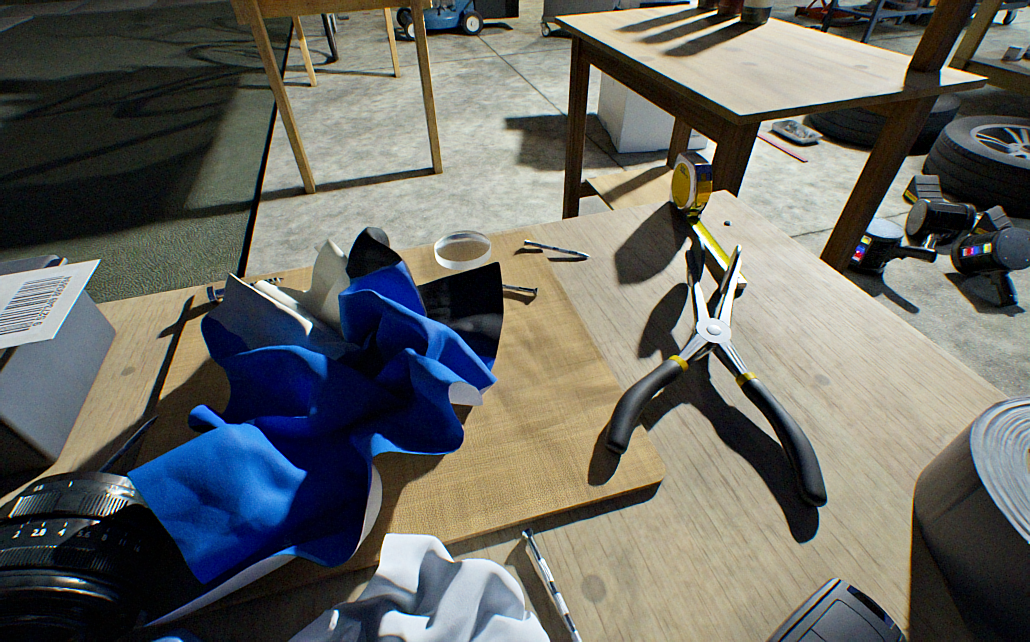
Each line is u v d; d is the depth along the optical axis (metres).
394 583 0.199
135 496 0.214
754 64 0.926
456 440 0.220
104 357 0.346
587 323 0.364
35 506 0.191
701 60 0.956
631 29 1.173
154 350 0.354
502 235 0.450
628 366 0.330
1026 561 0.191
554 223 0.472
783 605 0.220
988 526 0.205
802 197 2.091
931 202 1.780
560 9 4.202
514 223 1.990
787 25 1.162
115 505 0.203
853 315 0.363
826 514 0.250
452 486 0.263
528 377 0.319
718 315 0.340
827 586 0.214
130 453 0.289
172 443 0.288
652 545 0.241
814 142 2.519
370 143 2.660
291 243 1.920
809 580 0.227
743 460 0.275
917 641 0.208
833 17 4.580
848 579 0.227
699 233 0.446
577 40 1.288
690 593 0.224
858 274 1.678
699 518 0.250
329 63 3.927
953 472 0.228
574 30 1.208
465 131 2.756
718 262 0.408
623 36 1.122
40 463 0.278
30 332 0.259
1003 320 1.489
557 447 0.279
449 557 0.206
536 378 0.319
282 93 1.944
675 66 0.930
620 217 0.478
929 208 1.753
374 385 0.273
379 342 0.291
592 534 0.246
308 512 0.225
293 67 3.864
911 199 2.025
